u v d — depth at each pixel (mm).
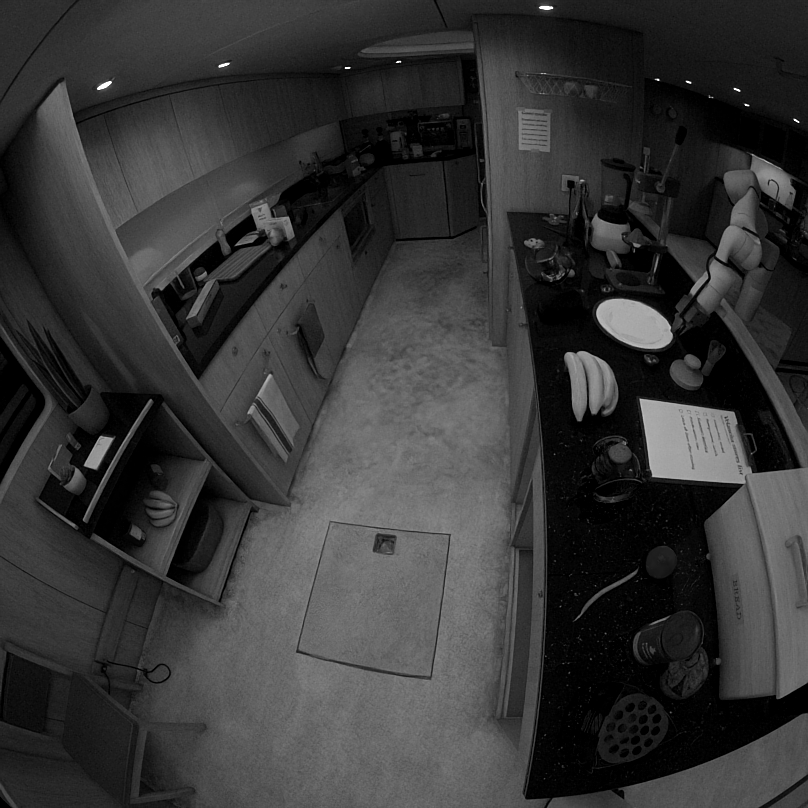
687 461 600
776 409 515
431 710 981
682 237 3349
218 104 1234
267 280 1414
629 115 1077
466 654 1126
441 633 1198
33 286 731
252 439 1390
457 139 3071
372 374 2234
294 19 681
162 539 1086
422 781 766
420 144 3150
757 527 344
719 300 580
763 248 745
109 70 418
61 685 574
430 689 1042
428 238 3526
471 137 3032
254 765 792
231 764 777
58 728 421
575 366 707
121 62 418
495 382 2057
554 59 976
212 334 1158
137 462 1316
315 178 2542
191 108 1075
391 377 2195
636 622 429
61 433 915
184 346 1141
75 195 529
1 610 456
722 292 563
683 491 564
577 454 668
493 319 2111
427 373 2178
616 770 259
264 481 1490
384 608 1294
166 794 489
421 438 1856
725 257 518
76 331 929
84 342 970
